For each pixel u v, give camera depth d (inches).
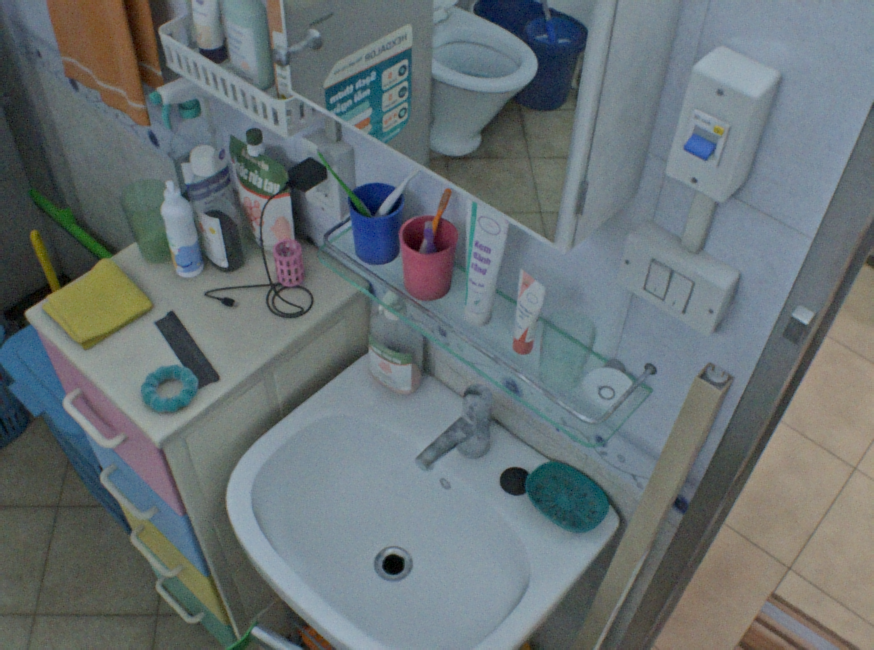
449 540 56.52
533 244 44.17
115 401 50.56
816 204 31.68
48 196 96.34
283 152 55.73
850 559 86.17
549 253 43.71
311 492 58.15
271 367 53.87
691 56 31.82
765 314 36.33
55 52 72.28
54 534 85.99
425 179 47.22
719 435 42.57
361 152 49.86
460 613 53.38
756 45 29.74
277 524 56.09
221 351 53.14
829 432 96.53
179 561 67.05
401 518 57.66
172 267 57.70
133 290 55.07
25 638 78.72
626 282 38.94
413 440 55.16
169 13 55.69
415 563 55.68
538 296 41.97
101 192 83.34
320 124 51.08
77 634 79.28
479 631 52.28
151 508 60.21
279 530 56.04
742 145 30.16
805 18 27.92
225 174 58.75
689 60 31.98
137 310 54.24
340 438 57.86
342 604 53.50
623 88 30.70
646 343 42.52
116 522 87.19
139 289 55.45
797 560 86.11
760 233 34.20
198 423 51.08
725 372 39.52
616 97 30.65
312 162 50.37
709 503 46.11
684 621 81.82
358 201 46.58
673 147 32.13
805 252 33.21
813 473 92.94
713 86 29.45
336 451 58.50
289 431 55.33
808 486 91.85
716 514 47.17
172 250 55.49
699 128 30.61
